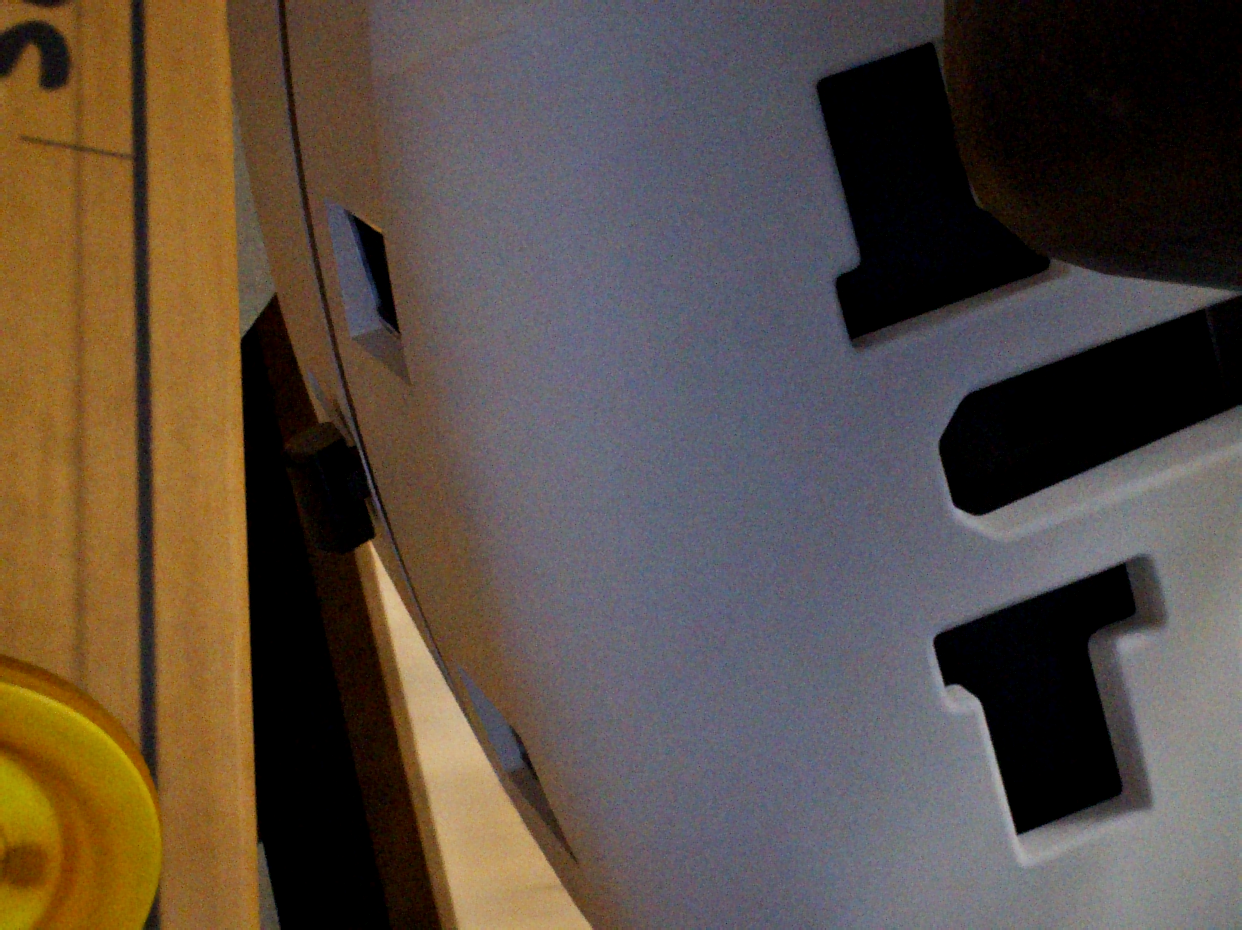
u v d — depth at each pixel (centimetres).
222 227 30.0
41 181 29.1
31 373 28.0
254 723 35.0
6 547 27.0
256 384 34.0
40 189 29.0
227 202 30.2
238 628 27.9
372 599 31.4
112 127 29.8
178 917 26.1
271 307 33.5
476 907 30.2
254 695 35.0
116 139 29.8
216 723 27.2
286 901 34.3
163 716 27.0
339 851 32.8
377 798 31.3
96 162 29.5
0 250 28.4
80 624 27.0
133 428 28.3
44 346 28.2
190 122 30.4
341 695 32.1
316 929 33.5
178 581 27.7
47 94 29.6
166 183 29.9
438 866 30.2
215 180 30.2
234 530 28.4
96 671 26.9
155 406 28.5
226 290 29.6
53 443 27.7
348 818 32.5
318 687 33.2
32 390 27.9
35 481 27.5
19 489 27.3
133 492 27.9
